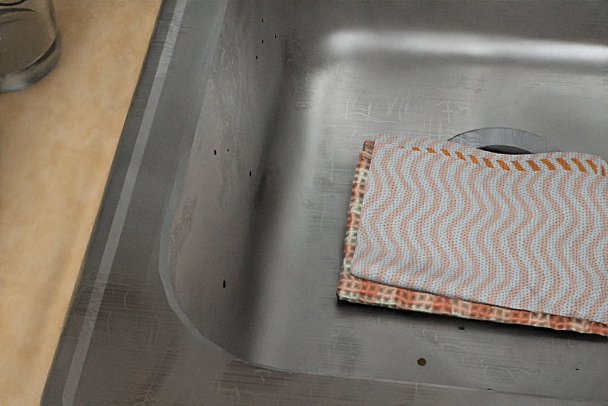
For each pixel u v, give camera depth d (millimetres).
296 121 733
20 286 462
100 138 511
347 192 701
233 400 420
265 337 633
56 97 530
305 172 710
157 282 456
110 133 513
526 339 627
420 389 418
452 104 742
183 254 501
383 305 638
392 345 630
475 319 631
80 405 423
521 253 645
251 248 647
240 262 624
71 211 485
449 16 759
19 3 485
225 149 575
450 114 736
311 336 637
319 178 709
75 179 497
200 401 421
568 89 743
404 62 767
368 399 417
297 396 419
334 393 419
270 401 419
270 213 678
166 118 513
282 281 658
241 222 622
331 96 753
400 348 628
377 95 751
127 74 536
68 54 547
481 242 652
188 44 543
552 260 641
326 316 644
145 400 423
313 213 692
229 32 573
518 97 742
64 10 568
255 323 635
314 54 768
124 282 457
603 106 732
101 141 510
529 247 647
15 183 498
